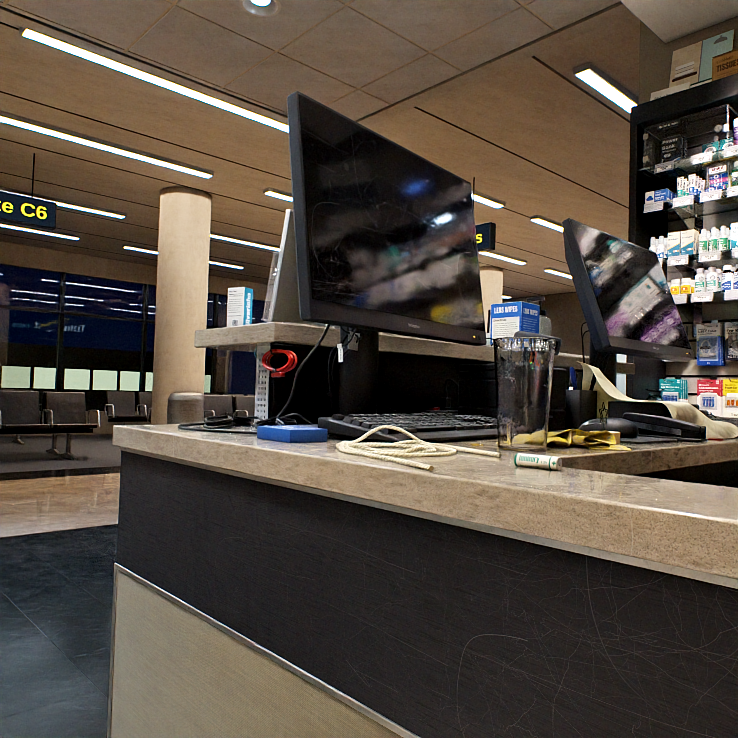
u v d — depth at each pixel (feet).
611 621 1.565
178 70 12.563
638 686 1.509
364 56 11.803
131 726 3.602
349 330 4.004
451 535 1.950
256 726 2.681
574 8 10.163
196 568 3.127
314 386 4.589
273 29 11.006
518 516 1.730
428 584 2.010
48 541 12.893
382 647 2.149
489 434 3.631
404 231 3.918
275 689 2.592
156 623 3.426
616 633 1.554
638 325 5.744
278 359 4.379
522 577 1.758
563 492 1.662
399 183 3.947
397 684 2.089
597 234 5.857
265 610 2.671
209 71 12.533
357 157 3.646
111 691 3.823
